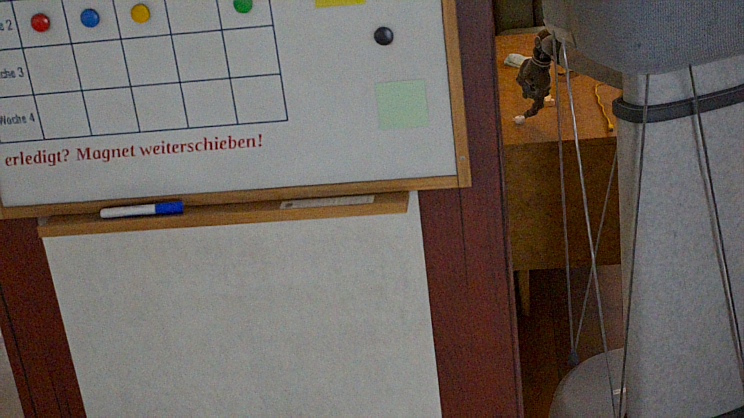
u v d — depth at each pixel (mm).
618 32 2205
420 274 1883
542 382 3276
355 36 1723
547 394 3215
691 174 2401
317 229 1869
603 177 3372
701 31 2217
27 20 1763
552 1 2464
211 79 1772
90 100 1805
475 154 1790
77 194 1872
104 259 1929
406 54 1726
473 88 1748
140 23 1747
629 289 2480
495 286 1877
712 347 2581
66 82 1797
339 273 1897
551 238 3465
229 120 1796
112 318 1973
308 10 1714
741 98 2378
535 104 3411
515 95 3796
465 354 1932
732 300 2507
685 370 2576
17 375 2037
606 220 3425
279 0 1712
